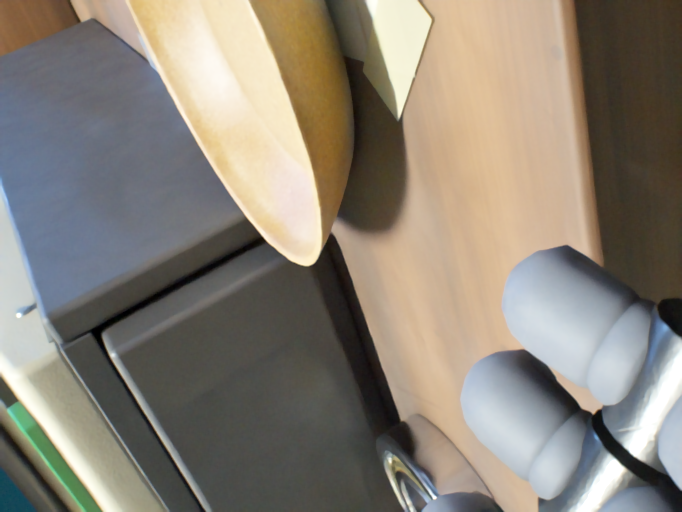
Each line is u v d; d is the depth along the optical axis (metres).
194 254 0.280
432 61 0.157
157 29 0.287
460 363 0.235
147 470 0.308
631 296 0.070
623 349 0.068
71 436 0.306
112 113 0.407
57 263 0.291
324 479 0.336
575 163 0.131
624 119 0.130
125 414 0.293
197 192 0.306
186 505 0.325
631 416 0.068
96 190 0.334
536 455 0.082
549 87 0.127
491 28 0.133
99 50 0.512
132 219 0.303
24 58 0.549
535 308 0.073
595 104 0.125
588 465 0.078
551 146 0.135
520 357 0.087
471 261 0.190
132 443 0.299
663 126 0.135
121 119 0.396
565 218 0.142
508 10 0.126
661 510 0.071
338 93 0.188
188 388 0.283
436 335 0.242
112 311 0.273
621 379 0.068
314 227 0.243
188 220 0.289
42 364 0.289
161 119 0.380
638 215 0.142
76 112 0.424
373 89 0.191
